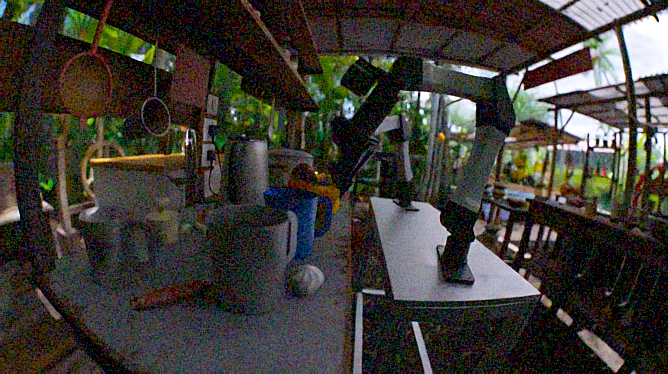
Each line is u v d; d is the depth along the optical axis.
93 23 1.368
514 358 0.765
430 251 0.565
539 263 1.146
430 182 3.610
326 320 0.243
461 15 1.375
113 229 0.196
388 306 0.384
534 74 1.569
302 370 0.165
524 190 3.794
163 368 0.124
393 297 0.360
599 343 0.539
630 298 0.404
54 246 0.813
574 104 1.714
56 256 0.819
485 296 0.342
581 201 0.931
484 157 0.428
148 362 0.123
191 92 0.483
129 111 0.410
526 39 1.388
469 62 2.150
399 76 0.397
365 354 0.963
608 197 1.255
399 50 2.294
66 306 0.122
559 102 2.097
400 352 0.971
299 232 0.385
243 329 0.207
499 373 0.699
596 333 0.569
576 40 0.888
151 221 0.335
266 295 0.238
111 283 0.192
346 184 0.811
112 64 0.316
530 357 0.728
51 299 0.116
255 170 0.576
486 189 1.951
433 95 4.040
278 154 0.963
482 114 0.448
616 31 0.442
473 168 0.437
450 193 3.694
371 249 2.372
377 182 2.825
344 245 0.482
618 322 0.348
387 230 0.724
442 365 0.845
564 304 0.966
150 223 0.336
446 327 1.144
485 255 0.534
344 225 0.620
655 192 0.586
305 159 1.010
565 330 0.815
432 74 0.403
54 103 0.194
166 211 0.373
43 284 0.122
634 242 0.352
